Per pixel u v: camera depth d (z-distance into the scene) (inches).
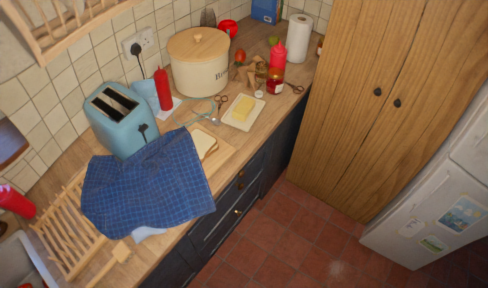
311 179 65.84
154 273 33.18
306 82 47.48
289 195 73.22
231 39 54.77
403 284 56.44
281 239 65.30
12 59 20.65
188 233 36.38
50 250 24.11
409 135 40.44
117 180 31.18
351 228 67.81
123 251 25.45
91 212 28.17
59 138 32.68
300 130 56.60
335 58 40.33
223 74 42.00
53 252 24.63
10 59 20.48
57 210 26.87
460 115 31.09
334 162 56.71
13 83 21.65
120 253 25.34
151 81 43.58
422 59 30.76
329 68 42.31
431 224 42.82
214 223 46.01
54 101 29.06
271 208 70.54
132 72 41.31
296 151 62.09
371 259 62.05
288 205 71.33
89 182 31.35
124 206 29.91
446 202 37.21
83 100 34.47
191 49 38.10
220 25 51.94
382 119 42.19
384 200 54.49
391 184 50.20
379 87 38.72
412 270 57.03
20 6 18.67
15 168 25.89
